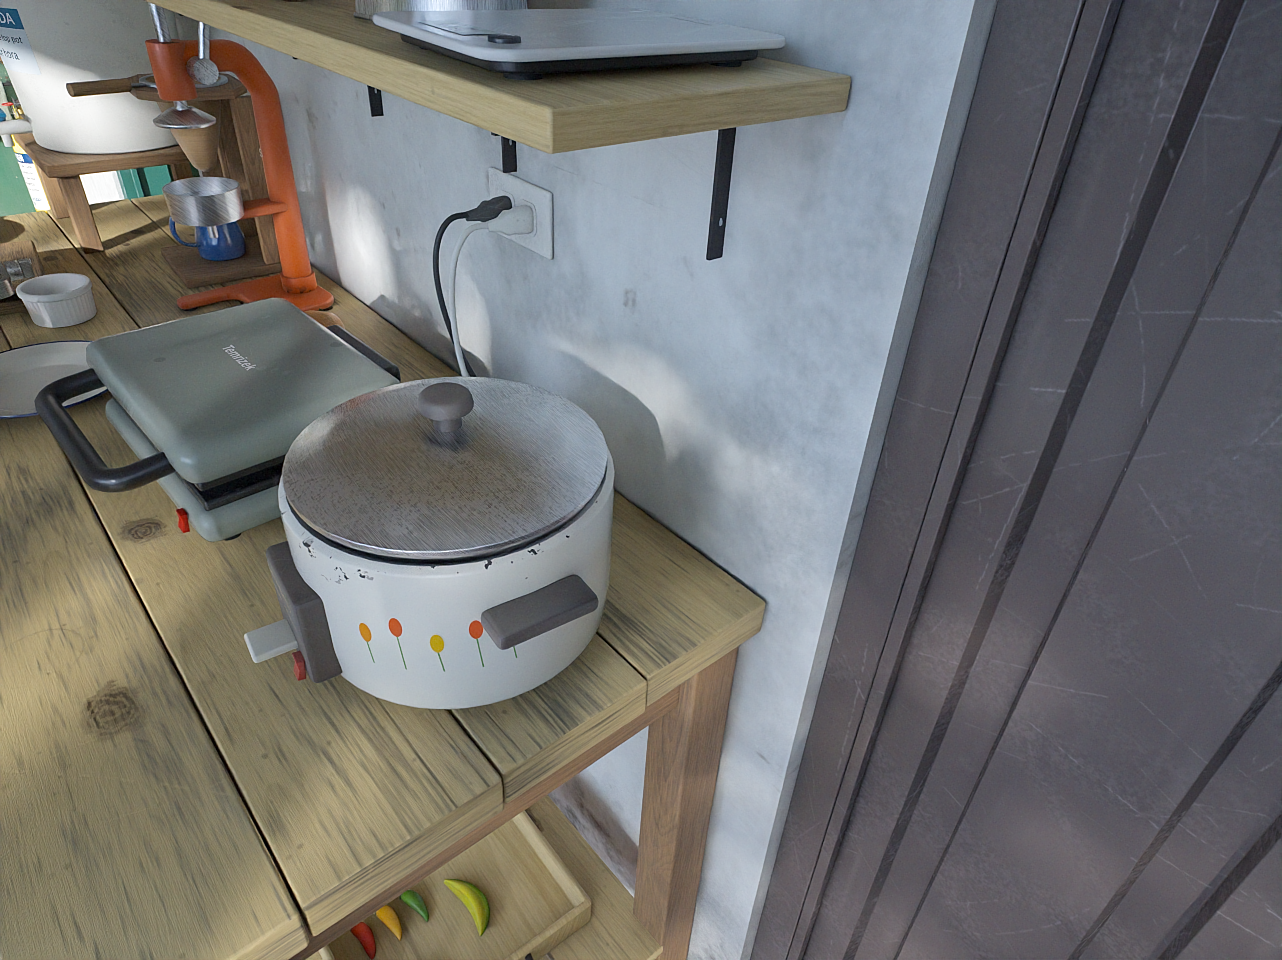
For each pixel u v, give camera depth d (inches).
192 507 30.39
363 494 22.01
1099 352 20.54
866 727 30.23
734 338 27.13
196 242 52.62
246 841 21.66
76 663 26.25
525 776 24.59
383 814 22.50
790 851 36.94
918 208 20.55
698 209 26.35
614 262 30.58
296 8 25.92
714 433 29.59
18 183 122.05
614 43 17.87
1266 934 21.82
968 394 22.33
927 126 19.64
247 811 23.91
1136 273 19.33
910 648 28.05
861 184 21.54
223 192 45.54
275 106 44.22
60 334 44.91
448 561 21.84
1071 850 25.79
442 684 23.58
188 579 29.67
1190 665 20.89
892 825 32.01
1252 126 16.76
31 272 37.45
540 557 22.25
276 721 24.82
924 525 25.00
